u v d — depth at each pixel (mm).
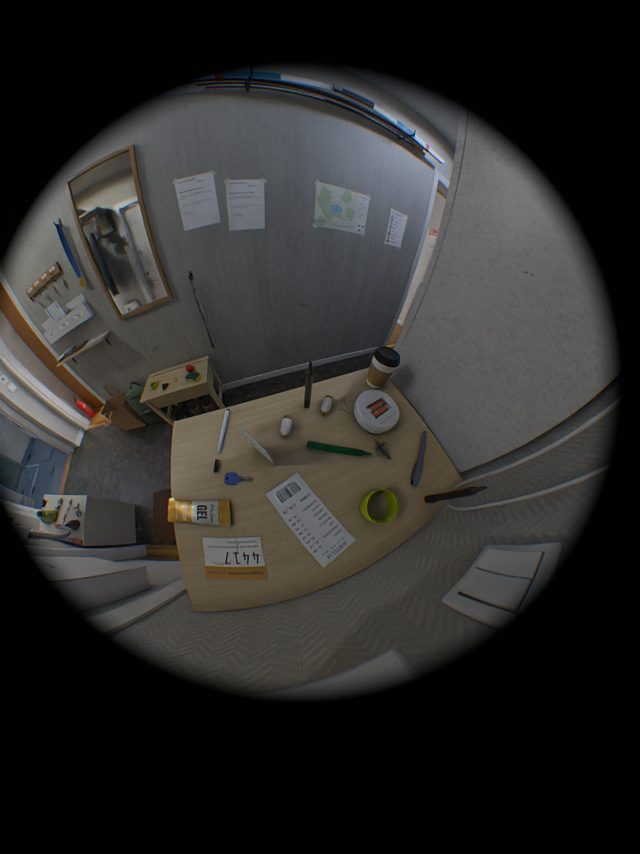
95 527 288
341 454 281
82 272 319
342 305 1279
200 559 141
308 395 311
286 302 1098
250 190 479
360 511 209
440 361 285
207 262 701
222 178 381
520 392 125
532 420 103
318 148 343
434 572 70
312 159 397
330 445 281
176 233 505
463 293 188
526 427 113
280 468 263
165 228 456
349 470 260
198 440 289
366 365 1770
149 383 948
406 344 369
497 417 170
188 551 145
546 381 79
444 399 292
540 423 89
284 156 363
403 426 316
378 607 61
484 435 198
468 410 234
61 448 625
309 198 589
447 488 211
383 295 1323
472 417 225
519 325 109
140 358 901
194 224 513
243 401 1417
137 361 902
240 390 1502
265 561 155
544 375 82
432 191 544
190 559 137
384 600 67
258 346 1301
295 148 332
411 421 323
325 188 551
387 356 315
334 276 1052
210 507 198
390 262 1062
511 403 142
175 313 828
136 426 1116
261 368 1496
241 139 237
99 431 1013
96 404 1187
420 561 100
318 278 1030
